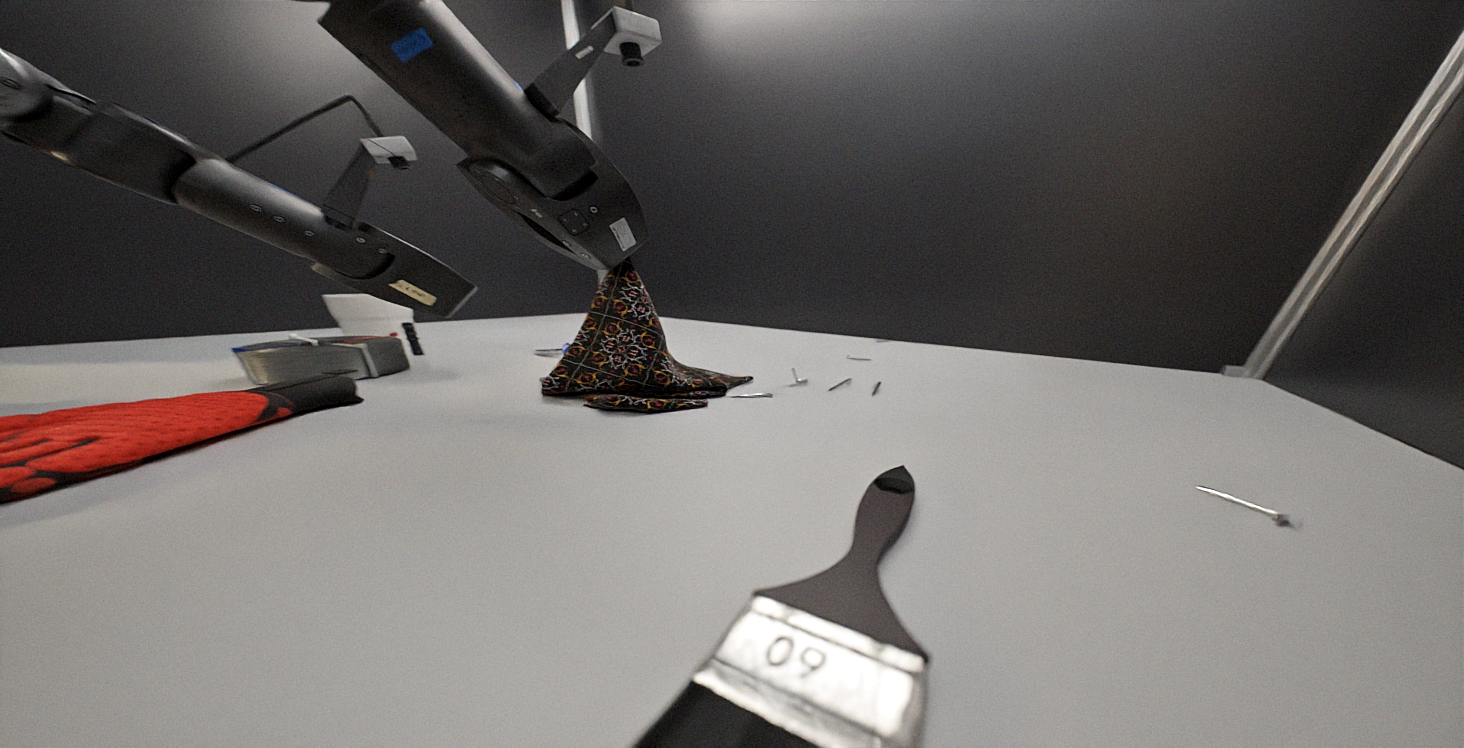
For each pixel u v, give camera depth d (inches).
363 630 5.54
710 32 32.44
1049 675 5.17
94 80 21.76
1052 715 4.69
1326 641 5.80
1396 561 7.59
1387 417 14.65
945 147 27.19
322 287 30.91
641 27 11.41
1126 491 9.91
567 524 7.99
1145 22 20.85
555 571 6.73
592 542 7.48
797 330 38.42
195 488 8.88
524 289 42.87
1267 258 21.64
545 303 45.13
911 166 28.62
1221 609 6.32
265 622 5.62
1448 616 6.31
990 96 25.05
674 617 5.89
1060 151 24.31
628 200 13.29
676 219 41.01
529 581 6.49
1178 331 24.53
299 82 27.17
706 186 37.81
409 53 8.96
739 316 41.38
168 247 25.08
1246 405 17.69
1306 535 8.32
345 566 6.70
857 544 7.08
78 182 22.24
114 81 22.20
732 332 36.27
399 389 16.51
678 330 36.57
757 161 34.35
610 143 41.82
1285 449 12.85
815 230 33.93
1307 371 19.57
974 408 16.17
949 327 31.25
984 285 28.98
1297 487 10.36
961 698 4.86
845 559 6.69
